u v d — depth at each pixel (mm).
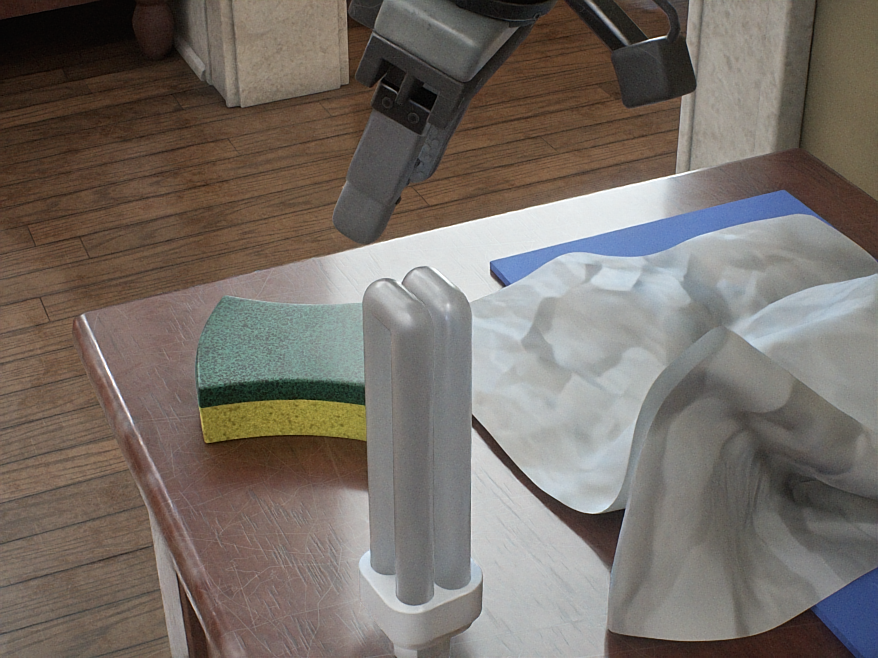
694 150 994
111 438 1457
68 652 1216
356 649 510
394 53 472
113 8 2402
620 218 756
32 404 1503
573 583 537
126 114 2065
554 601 529
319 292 700
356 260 723
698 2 939
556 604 528
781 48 866
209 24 2080
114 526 1349
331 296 697
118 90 2132
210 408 596
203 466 593
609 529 561
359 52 2232
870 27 819
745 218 748
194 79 2159
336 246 1759
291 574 541
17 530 1343
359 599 531
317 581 538
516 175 1902
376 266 718
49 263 1733
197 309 688
